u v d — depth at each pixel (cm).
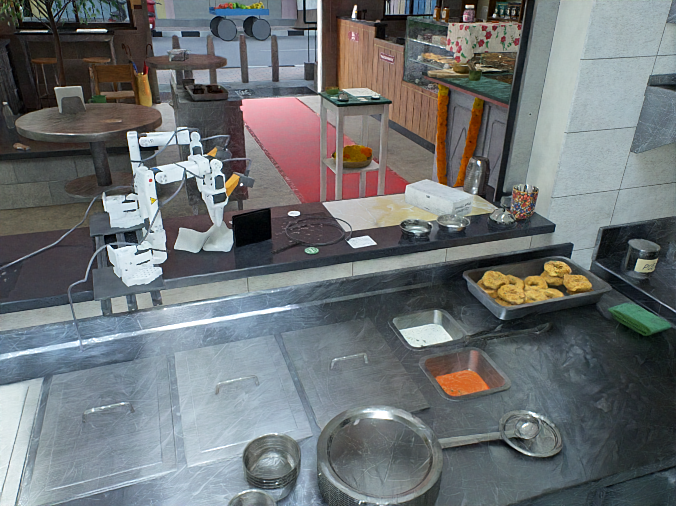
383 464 95.1
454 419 113.6
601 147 165.0
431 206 172.3
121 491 97.0
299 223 164.6
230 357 129.3
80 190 298.0
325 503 95.2
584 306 153.6
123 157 440.8
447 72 354.3
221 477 99.7
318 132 657.0
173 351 132.3
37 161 422.1
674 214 188.2
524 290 159.6
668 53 157.8
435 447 97.4
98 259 137.7
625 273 174.6
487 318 147.3
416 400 117.5
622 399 120.2
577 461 104.6
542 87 163.3
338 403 116.0
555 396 120.5
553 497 98.9
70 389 118.9
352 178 510.4
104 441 106.0
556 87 160.2
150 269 129.0
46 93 700.8
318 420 111.8
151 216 123.2
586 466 103.6
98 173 301.0
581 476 101.6
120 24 731.1
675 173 179.8
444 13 578.7
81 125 274.1
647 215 184.2
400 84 639.9
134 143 147.2
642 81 159.1
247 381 121.8
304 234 157.7
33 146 428.6
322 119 411.8
